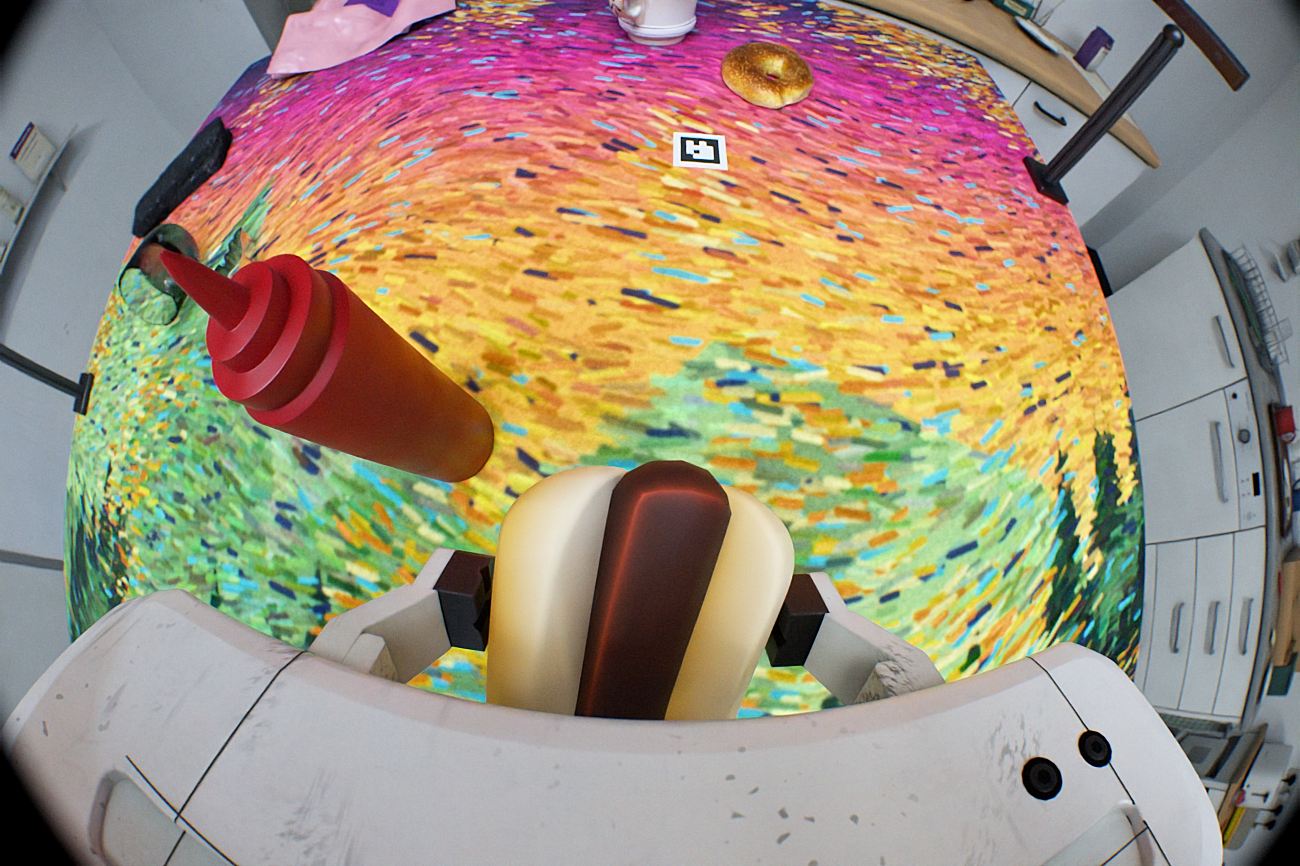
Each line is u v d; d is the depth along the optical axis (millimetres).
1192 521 645
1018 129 411
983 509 257
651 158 323
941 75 424
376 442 142
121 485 203
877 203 327
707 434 262
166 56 460
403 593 72
